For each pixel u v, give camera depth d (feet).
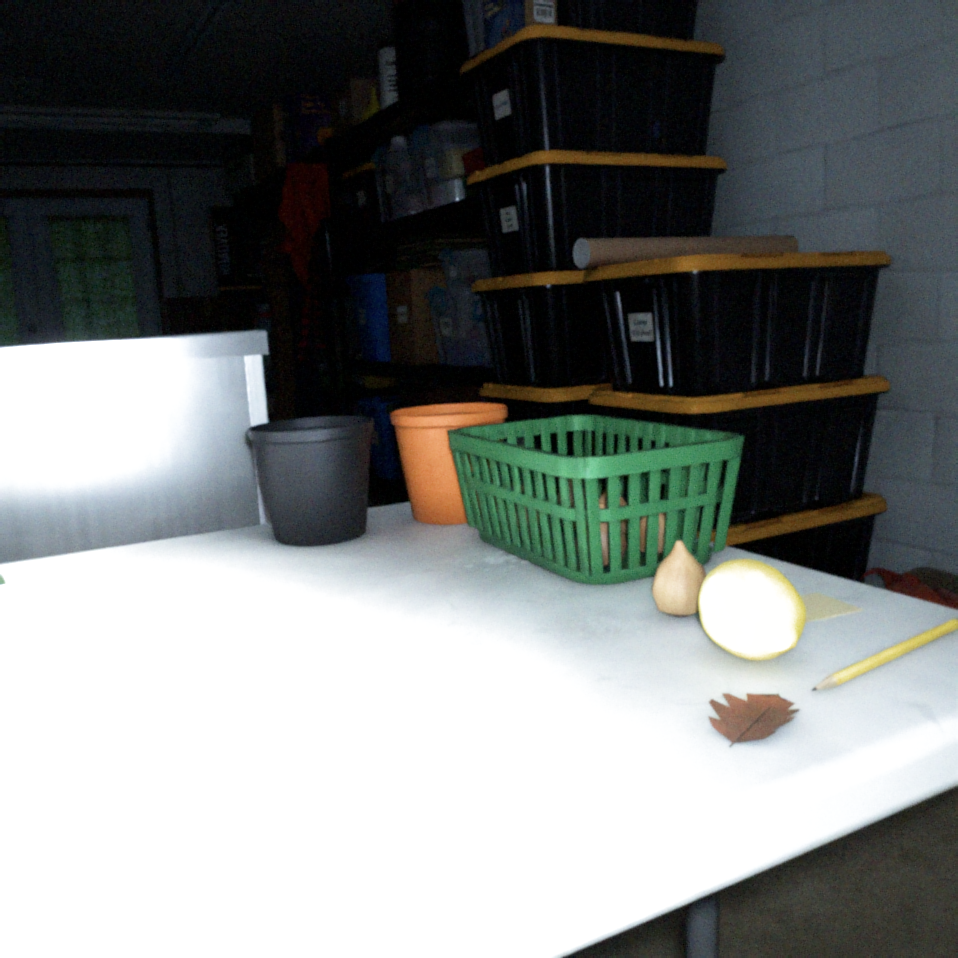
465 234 13.959
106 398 3.961
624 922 1.267
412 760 1.550
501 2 9.423
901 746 1.516
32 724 1.084
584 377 9.719
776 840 1.385
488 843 1.293
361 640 2.150
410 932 1.125
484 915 1.163
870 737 1.533
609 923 1.252
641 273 7.945
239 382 4.186
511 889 1.194
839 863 5.174
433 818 1.366
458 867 1.240
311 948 1.092
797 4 9.400
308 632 2.226
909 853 5.221
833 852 5.282
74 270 24.322
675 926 4.735
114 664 2.080
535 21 9.136
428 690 1.839
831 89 9.177
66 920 1.141
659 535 2.628
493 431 3.110
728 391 7.968
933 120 8.256
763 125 10.032
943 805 5.688
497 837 1.306
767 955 4.477
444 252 13.010
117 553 3.140
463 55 13.163
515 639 2.098
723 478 8.102
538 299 9.381
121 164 24.477
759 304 7.919
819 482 8.643
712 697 1.728
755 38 9.964
